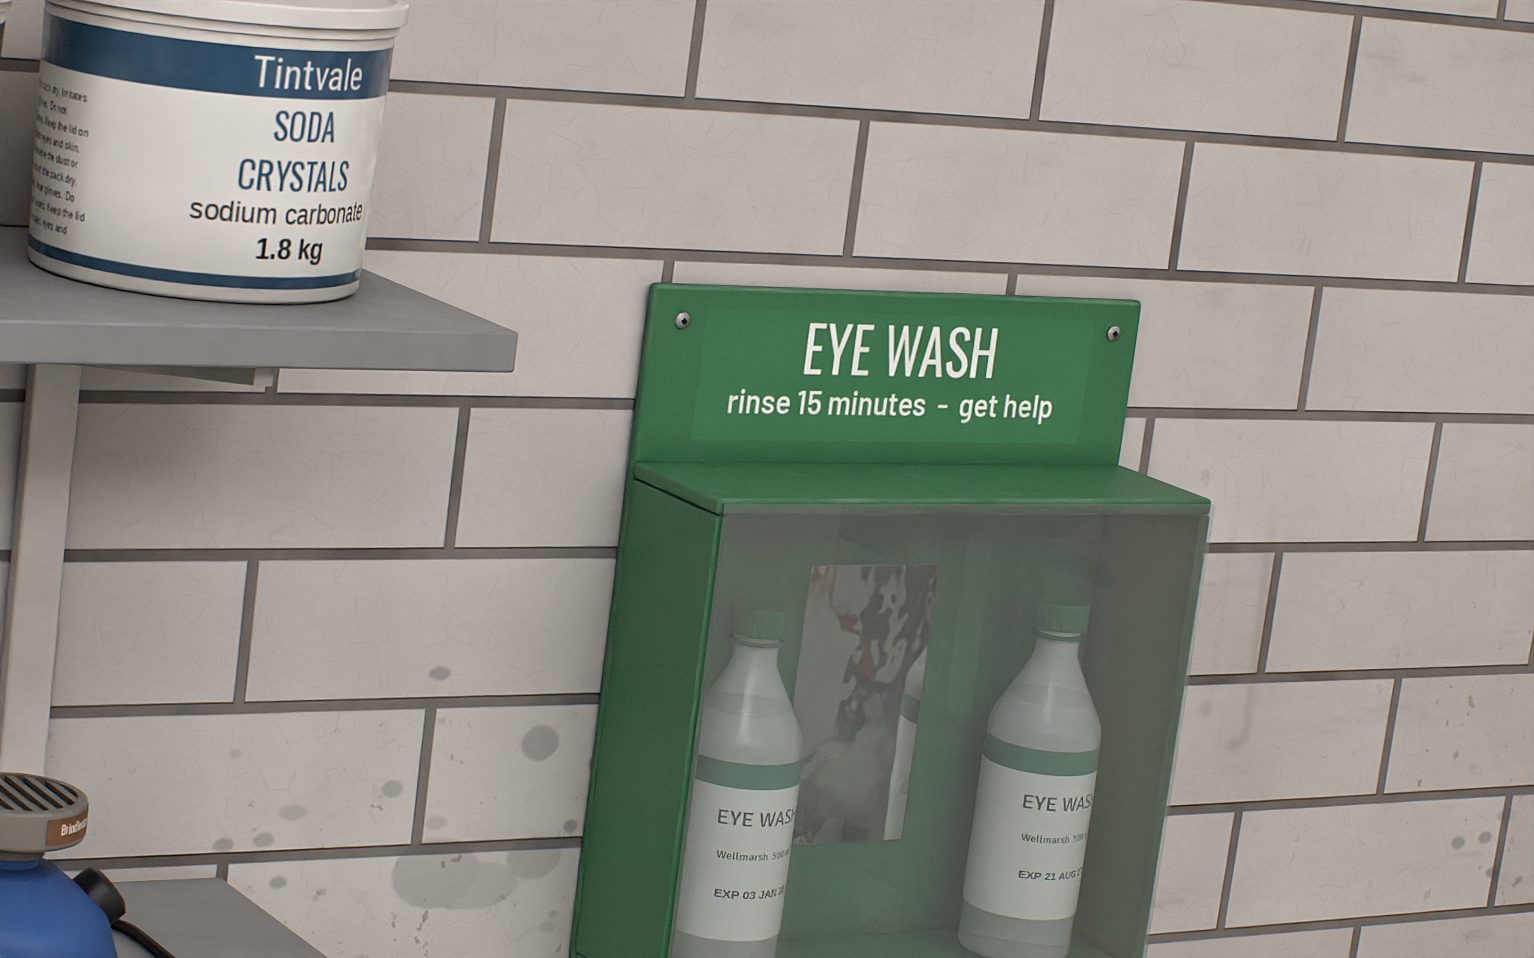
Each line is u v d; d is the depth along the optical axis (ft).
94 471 6.915
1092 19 7.817
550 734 7.528
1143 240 8.004
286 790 7.256
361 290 6.473
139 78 6.100
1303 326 8.274
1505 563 8.731
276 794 7.247
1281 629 8.427
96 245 6.174
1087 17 7.810
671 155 7.385
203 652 7.105
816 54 7.501
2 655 6.888
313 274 6.254
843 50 7.530
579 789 7.590
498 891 7.545
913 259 7.721
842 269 7.640
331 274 6.291
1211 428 8.204
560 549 7.449
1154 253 8.026
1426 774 8.747
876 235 7.663
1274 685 8.452
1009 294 7.859
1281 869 8.582
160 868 7.155
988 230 7.799
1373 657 8.585
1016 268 7.854
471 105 7.143
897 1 7.569
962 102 7.699
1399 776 8.705
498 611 7.408
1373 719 8.626
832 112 7.549
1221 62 8.008
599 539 7.489
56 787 6.500
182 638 7.077
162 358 5.955
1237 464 8.262
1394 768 8.692
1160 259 8.037
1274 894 8.588
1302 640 8.466
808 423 7.640
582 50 7.237
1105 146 7.902
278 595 7.159
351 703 7.288
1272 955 8.626
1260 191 8.134
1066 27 7.789
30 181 6.732
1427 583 8.620
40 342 5.845
